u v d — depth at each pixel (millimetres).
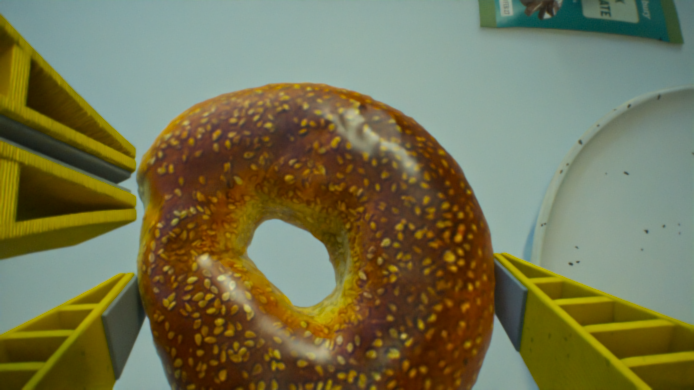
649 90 349
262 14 345
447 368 113
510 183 314
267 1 350
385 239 119
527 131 329
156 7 341
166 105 315
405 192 122
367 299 117
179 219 120
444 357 113
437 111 329
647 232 300
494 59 347
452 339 114
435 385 111
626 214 303
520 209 308
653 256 295
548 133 329
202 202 122
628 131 325
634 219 303
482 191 311
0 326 261
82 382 95
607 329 93
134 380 257
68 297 269
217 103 131
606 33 359
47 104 66
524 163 320
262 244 288
